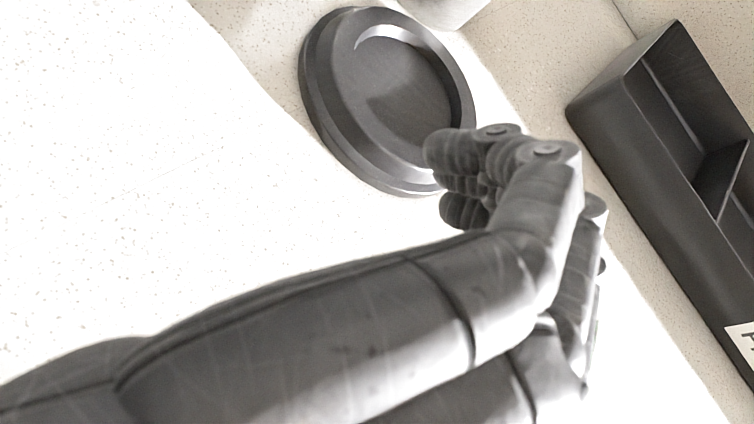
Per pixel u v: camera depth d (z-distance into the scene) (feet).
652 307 1.088
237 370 0.207
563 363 0.274
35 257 0.511
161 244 0.581
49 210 0.532
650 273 1.129
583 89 1.237
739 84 1.418
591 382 0.904
